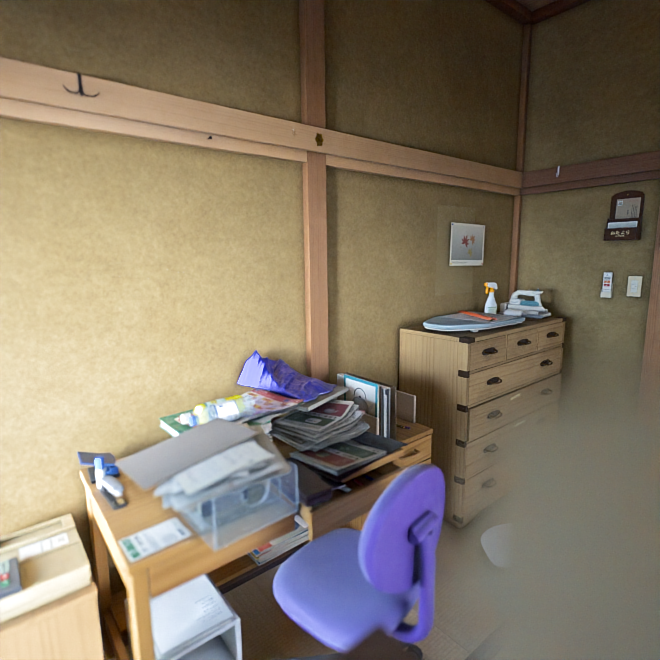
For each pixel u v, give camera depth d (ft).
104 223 4.692
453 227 8.497
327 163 6.324
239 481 3.174
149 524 3.754
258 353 5.913
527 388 8.124
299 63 5.967
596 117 8.544
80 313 4.649
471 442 7.173
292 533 5.886
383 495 3.439
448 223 8.468
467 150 8.574
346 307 7.047
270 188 5.914
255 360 5.786
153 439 5.309
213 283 5.559
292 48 5.872
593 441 0.285
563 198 9.183
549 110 9.205
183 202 5.197
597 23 8.356
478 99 8.602
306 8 5.796
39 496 4.611
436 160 7.743
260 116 5.498
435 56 7.671
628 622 0.236
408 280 7.926
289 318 6.366
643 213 8.122
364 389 6.026
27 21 4.083
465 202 8.735
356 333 7.258
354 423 5.249
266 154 5.687
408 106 7.395
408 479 3.507
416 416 7.777
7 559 3.915
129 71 4.670
